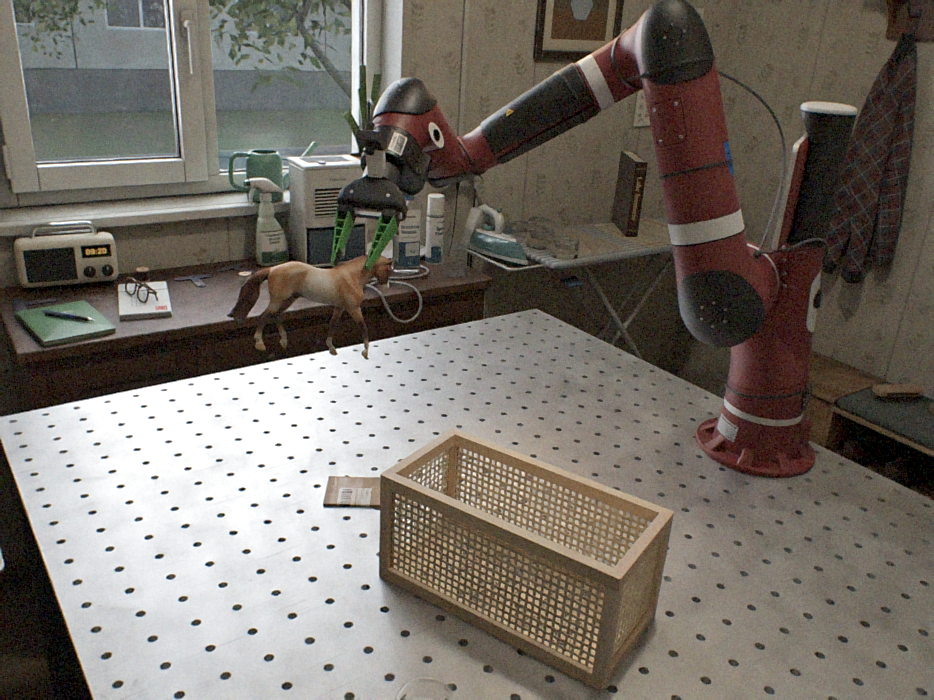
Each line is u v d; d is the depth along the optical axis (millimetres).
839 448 2805
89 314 1833
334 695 902
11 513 2219
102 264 2015
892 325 2792
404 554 1061
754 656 995
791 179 1196
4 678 1959
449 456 1157
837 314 2955
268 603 1032
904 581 1149
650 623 1039
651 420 1565
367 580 1085
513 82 2654
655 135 1167
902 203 2637
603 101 1311
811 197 1271
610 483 1345
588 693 926
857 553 1204
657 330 3533
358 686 916
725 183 1150
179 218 2158
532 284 3018
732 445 1436
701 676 960
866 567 1174
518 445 1445
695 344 3537
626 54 1266
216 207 2209
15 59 1942
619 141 3013
